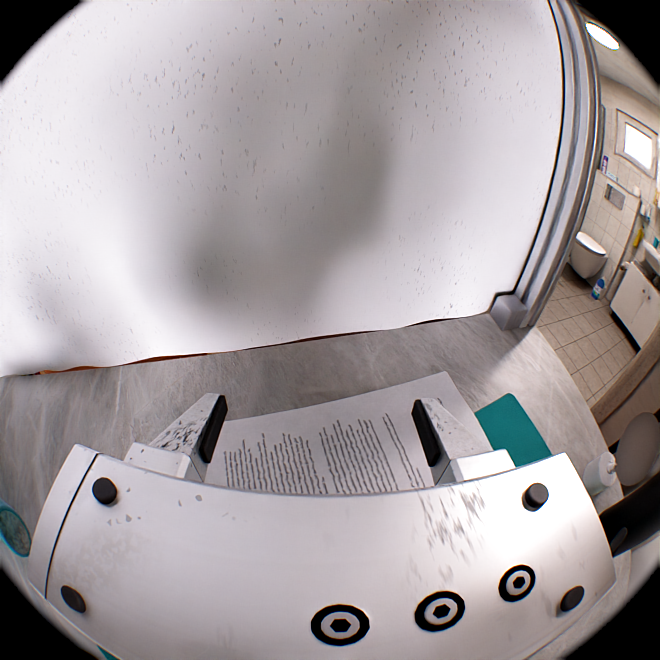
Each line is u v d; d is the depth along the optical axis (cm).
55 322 22.7
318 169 20.2
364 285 29.4
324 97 15.9
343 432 24.9
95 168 14.2
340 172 20.6
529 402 26.0
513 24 7.7
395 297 31.0
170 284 24.3
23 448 16.6
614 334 137.9
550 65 10.9
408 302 32.0
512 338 33.3
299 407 26.9
